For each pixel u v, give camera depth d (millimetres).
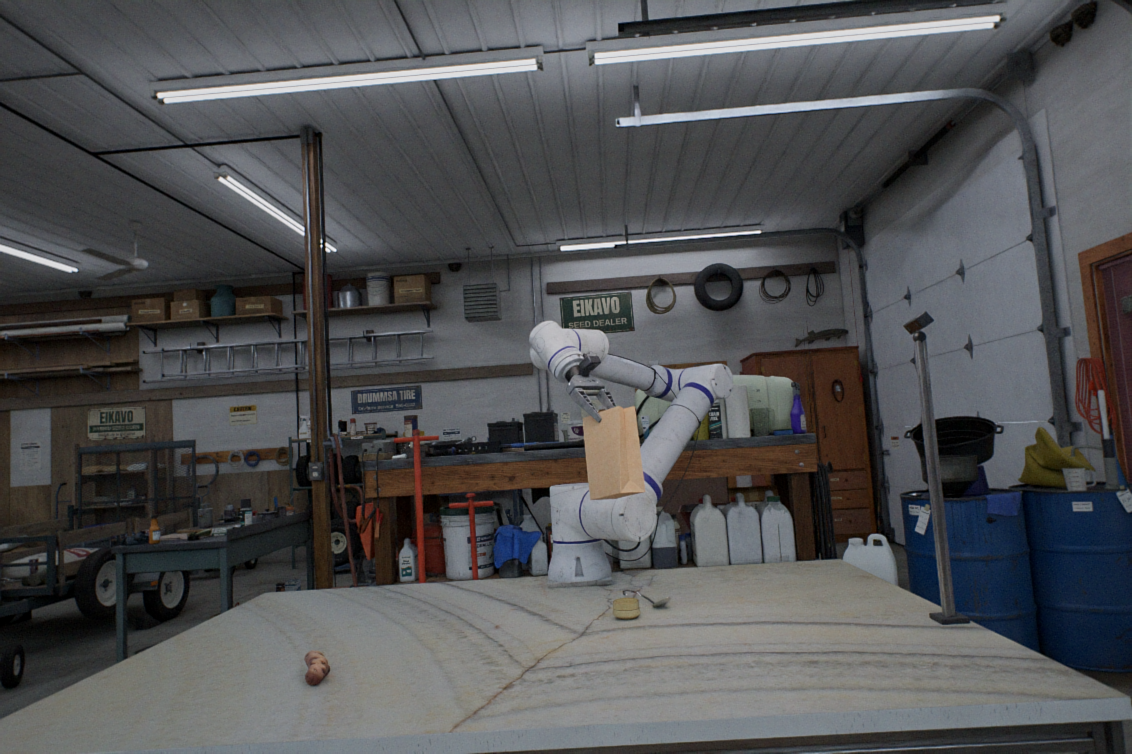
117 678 1575
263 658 1658
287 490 9280
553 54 4590
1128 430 4277
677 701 1230
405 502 4405
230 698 1393
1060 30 4502
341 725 1218
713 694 1252
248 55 4354
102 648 5377
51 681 4613
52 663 5046
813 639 1536
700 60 4779
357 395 9333
